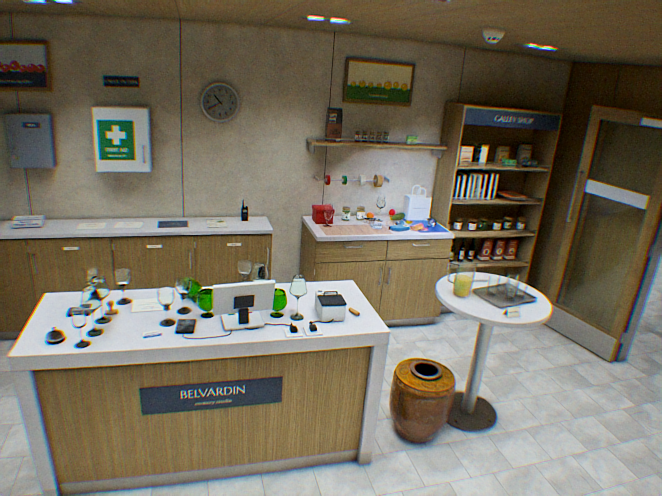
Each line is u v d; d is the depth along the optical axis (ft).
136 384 7.392
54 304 8.094
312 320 8.308
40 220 11.542
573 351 13.690
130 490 8.131
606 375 12.574
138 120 11.471
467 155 13.797
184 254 12.342
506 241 15.711
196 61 11.841
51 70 11.026
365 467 9.123
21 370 6.699
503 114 13.349
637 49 8.693
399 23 9.171
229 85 12.258
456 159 13.474
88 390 7.214
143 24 11.215
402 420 9.531
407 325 14.568
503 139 14.838
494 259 15.637
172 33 11.461
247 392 7.963
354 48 12.734
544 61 14.302
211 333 7.660
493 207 15.641
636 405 11.353
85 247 11.607
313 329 7.869
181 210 13.092
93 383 7.194
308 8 7.972
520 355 13.333
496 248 15.499
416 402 9.253
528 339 14.213
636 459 9.569
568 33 7.811
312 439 8.725
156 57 11.562
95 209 12.471
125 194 12.544
